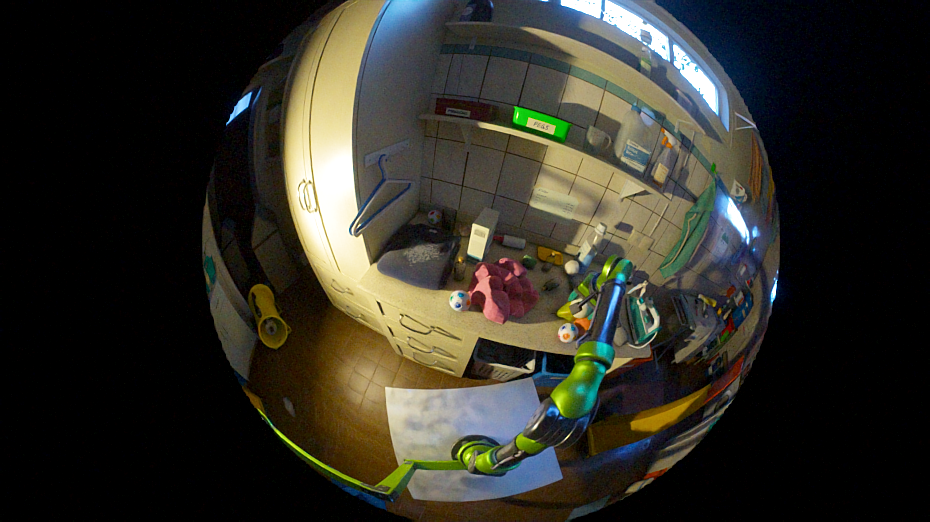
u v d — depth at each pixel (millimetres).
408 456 295
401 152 667
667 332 1326
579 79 530
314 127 375
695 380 920
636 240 865
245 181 903
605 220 863
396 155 642
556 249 996
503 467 179
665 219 762
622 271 323
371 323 1117
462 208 986
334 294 1019
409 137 676
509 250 928
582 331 590
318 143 411
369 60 272
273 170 854
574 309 395
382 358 1100
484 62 560
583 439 754
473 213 991
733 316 831
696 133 433
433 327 664
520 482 253
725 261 708
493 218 758
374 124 450
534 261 848
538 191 857
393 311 695
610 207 819
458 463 284
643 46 287
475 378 1171
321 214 597
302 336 909
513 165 813
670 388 995
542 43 438
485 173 858
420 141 775
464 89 645
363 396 816
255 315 491
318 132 387
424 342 818
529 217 943
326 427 430
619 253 948
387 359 1108
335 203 545
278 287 999
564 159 750
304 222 667
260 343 517
